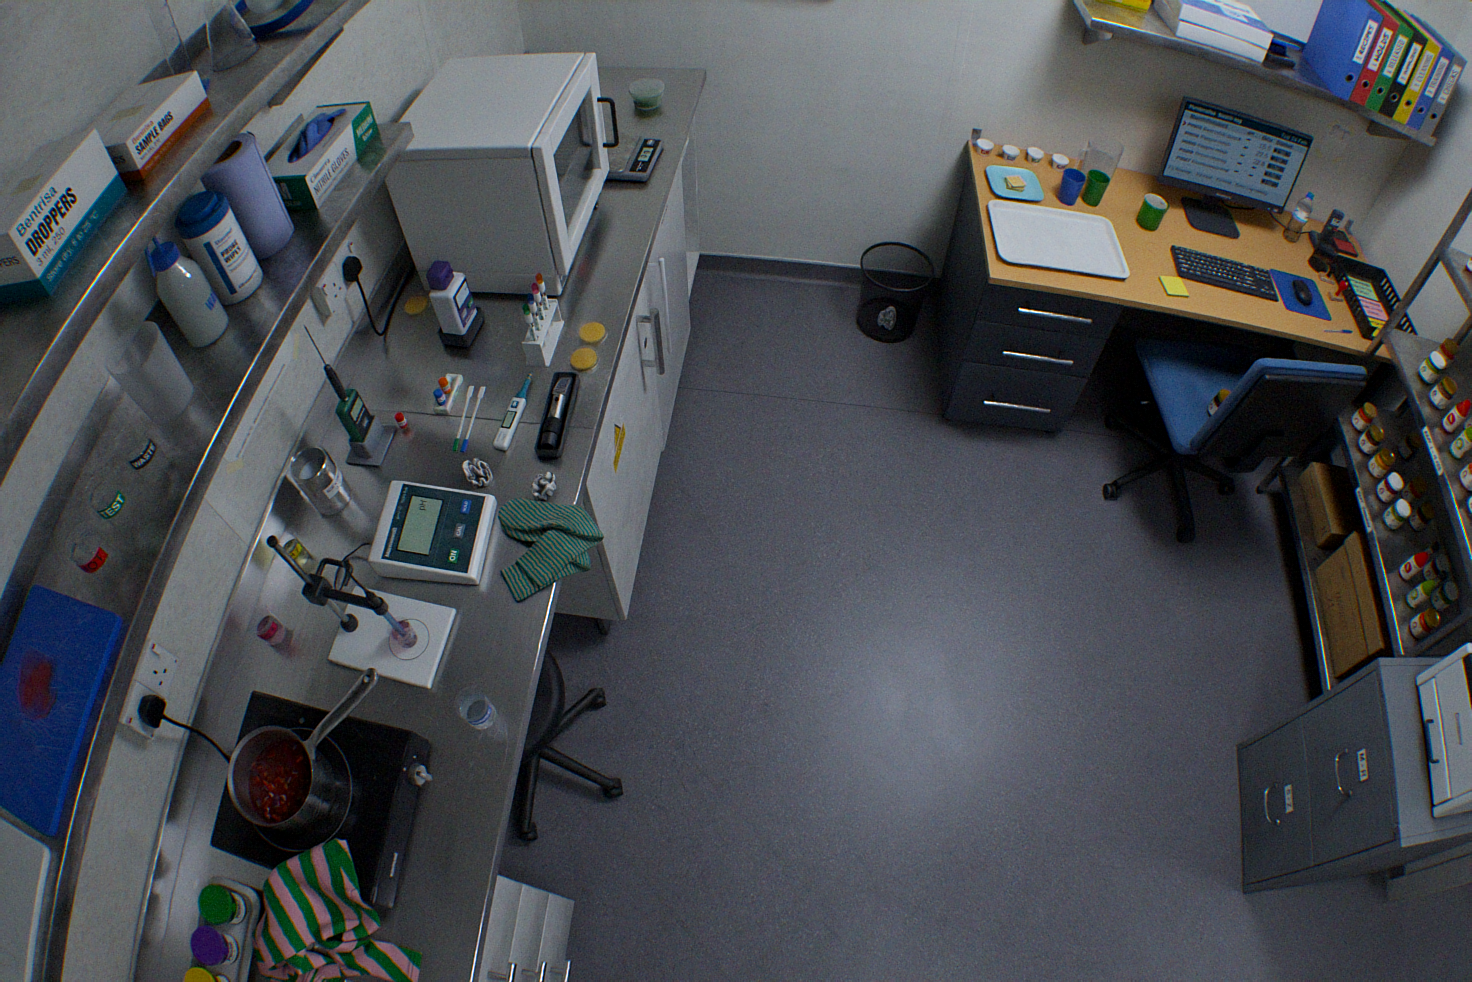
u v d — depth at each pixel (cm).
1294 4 167.7
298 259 106.9
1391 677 139.5
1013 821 194.9
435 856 109.3
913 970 174.0
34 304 61.9
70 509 82.5
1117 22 171.3
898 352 284.3
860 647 223.8
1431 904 162.3
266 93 85.5
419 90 169.8
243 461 127.5
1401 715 134.1
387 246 170.9
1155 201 214.7
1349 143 200.6
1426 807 121.1
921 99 230.8
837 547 241.4
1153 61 200.5
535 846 192.2
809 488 252.8
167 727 106.5
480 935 103.1
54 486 80.4
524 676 126.3
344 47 133.9
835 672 219.8
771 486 253.2
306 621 130.5
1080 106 220.9
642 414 208.9
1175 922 174.9
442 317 159.3
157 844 99.2
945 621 227.8
